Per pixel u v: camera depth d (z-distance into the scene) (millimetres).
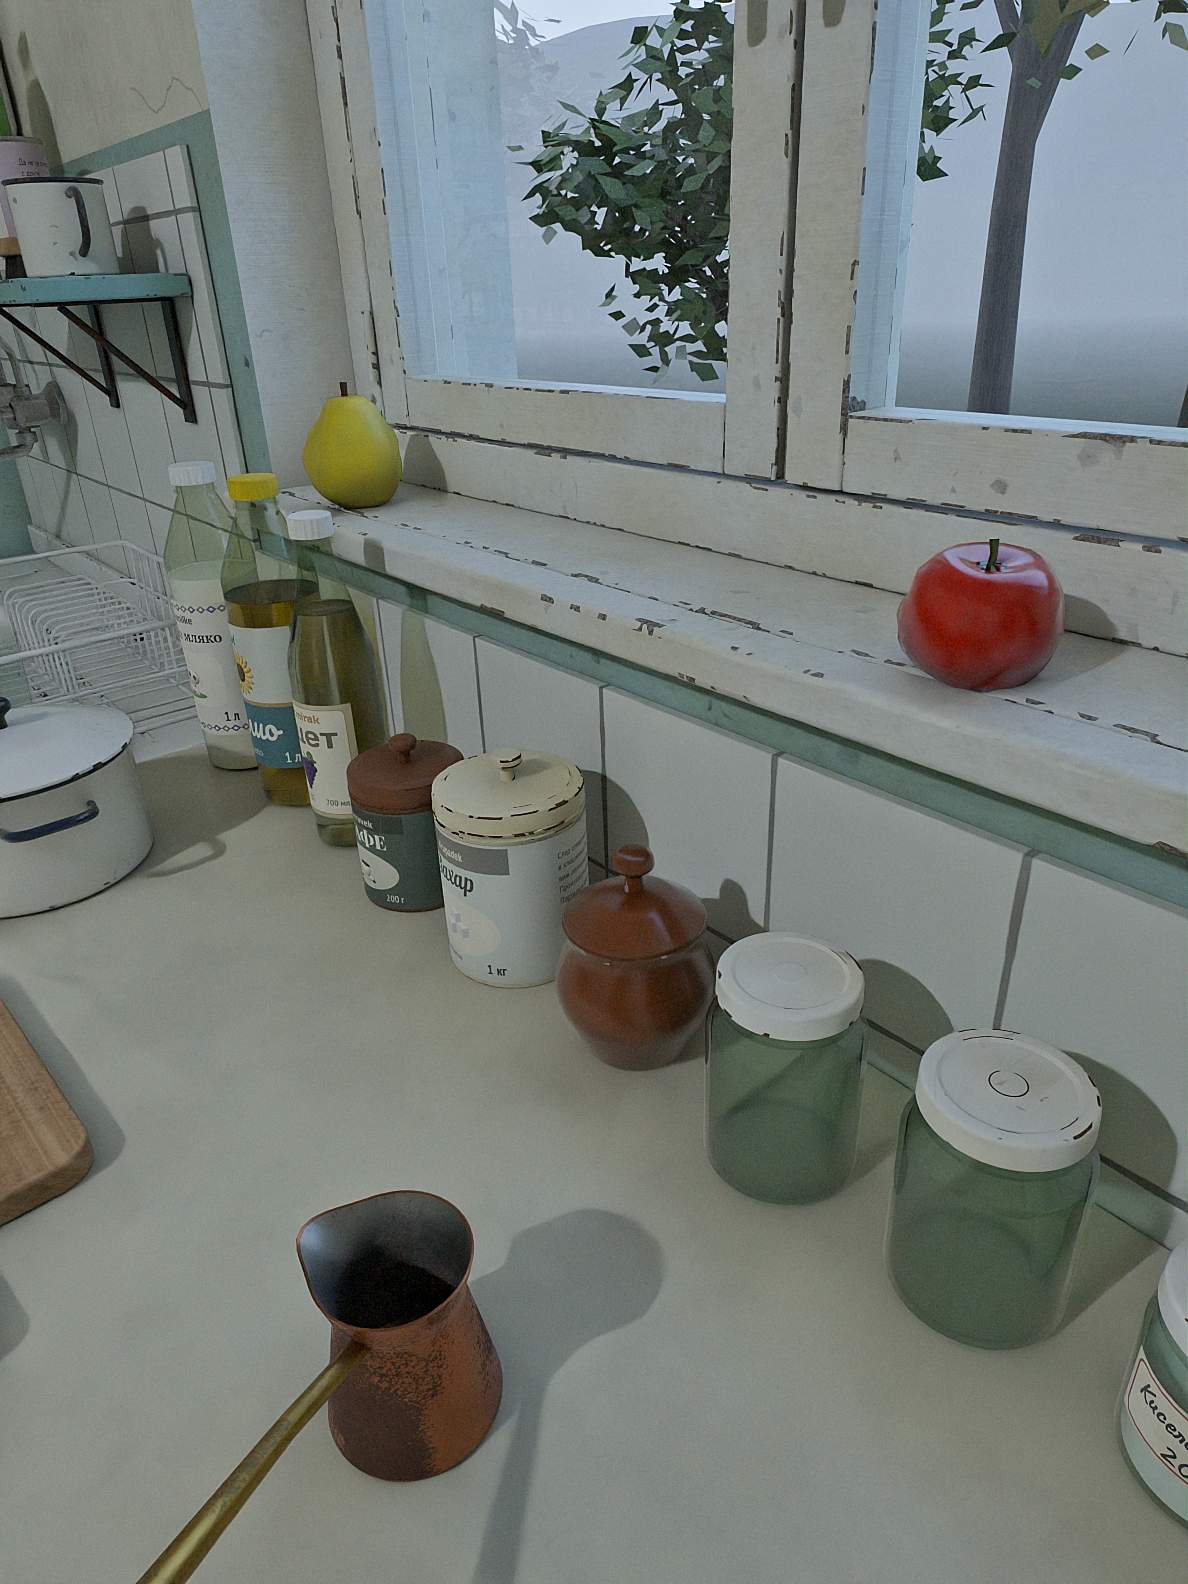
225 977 680
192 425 1089
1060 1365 420
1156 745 403
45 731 768
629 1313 449
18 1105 554
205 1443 405
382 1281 425
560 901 639
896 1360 424
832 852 556
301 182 920
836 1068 580
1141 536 499
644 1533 370
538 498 839
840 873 557
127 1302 463
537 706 739
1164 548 480
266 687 843
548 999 646
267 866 808
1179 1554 357
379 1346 364
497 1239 486
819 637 536
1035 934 472
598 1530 372
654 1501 380
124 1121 565
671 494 719
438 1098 571
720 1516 374
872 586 613
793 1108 554
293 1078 590
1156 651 498
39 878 745
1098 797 394
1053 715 434
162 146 950
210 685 928
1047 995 478
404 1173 524
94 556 1580
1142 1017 443
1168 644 491
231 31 847
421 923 728
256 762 967
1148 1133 459
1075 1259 464
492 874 618
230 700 934
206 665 919
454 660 812
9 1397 425
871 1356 426
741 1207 497
